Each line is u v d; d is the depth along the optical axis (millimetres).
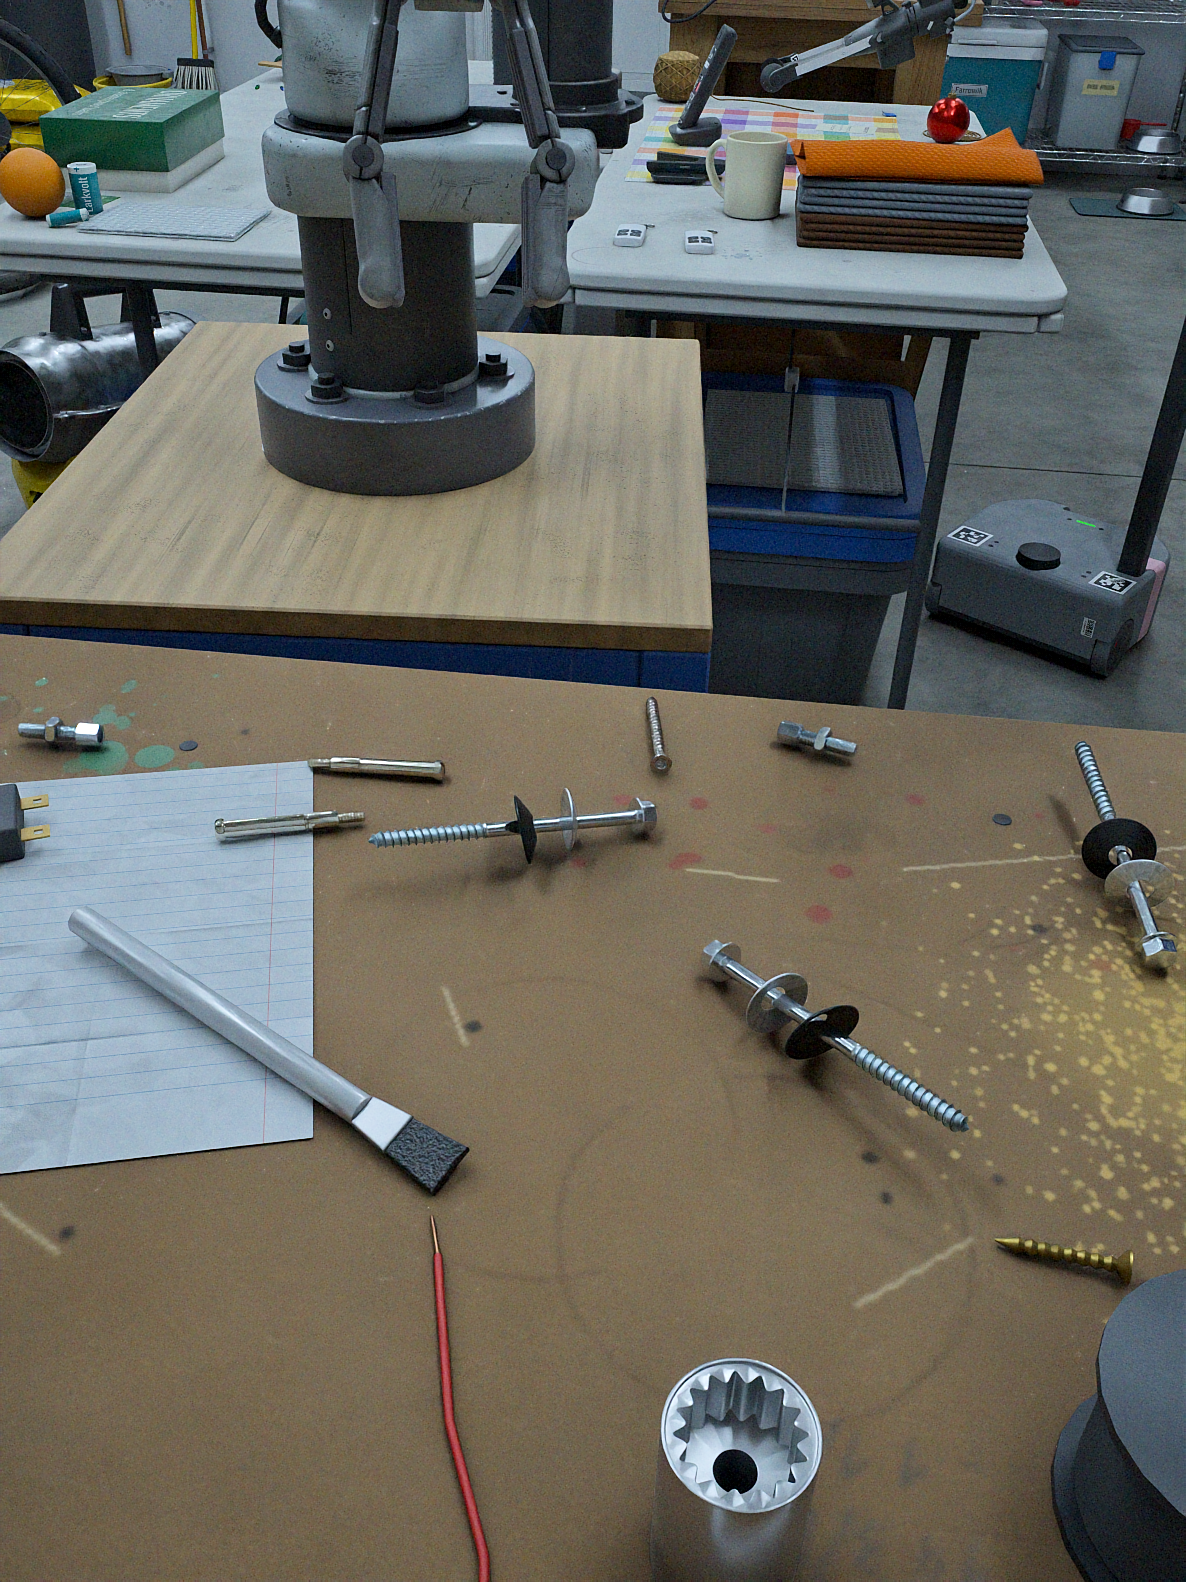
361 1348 317
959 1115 349
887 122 2393
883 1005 412
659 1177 358
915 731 534
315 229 754
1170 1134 374
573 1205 351
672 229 1771
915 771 512
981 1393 312
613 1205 351
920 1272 337
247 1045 382
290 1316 323
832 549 1986
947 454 1740
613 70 2785
